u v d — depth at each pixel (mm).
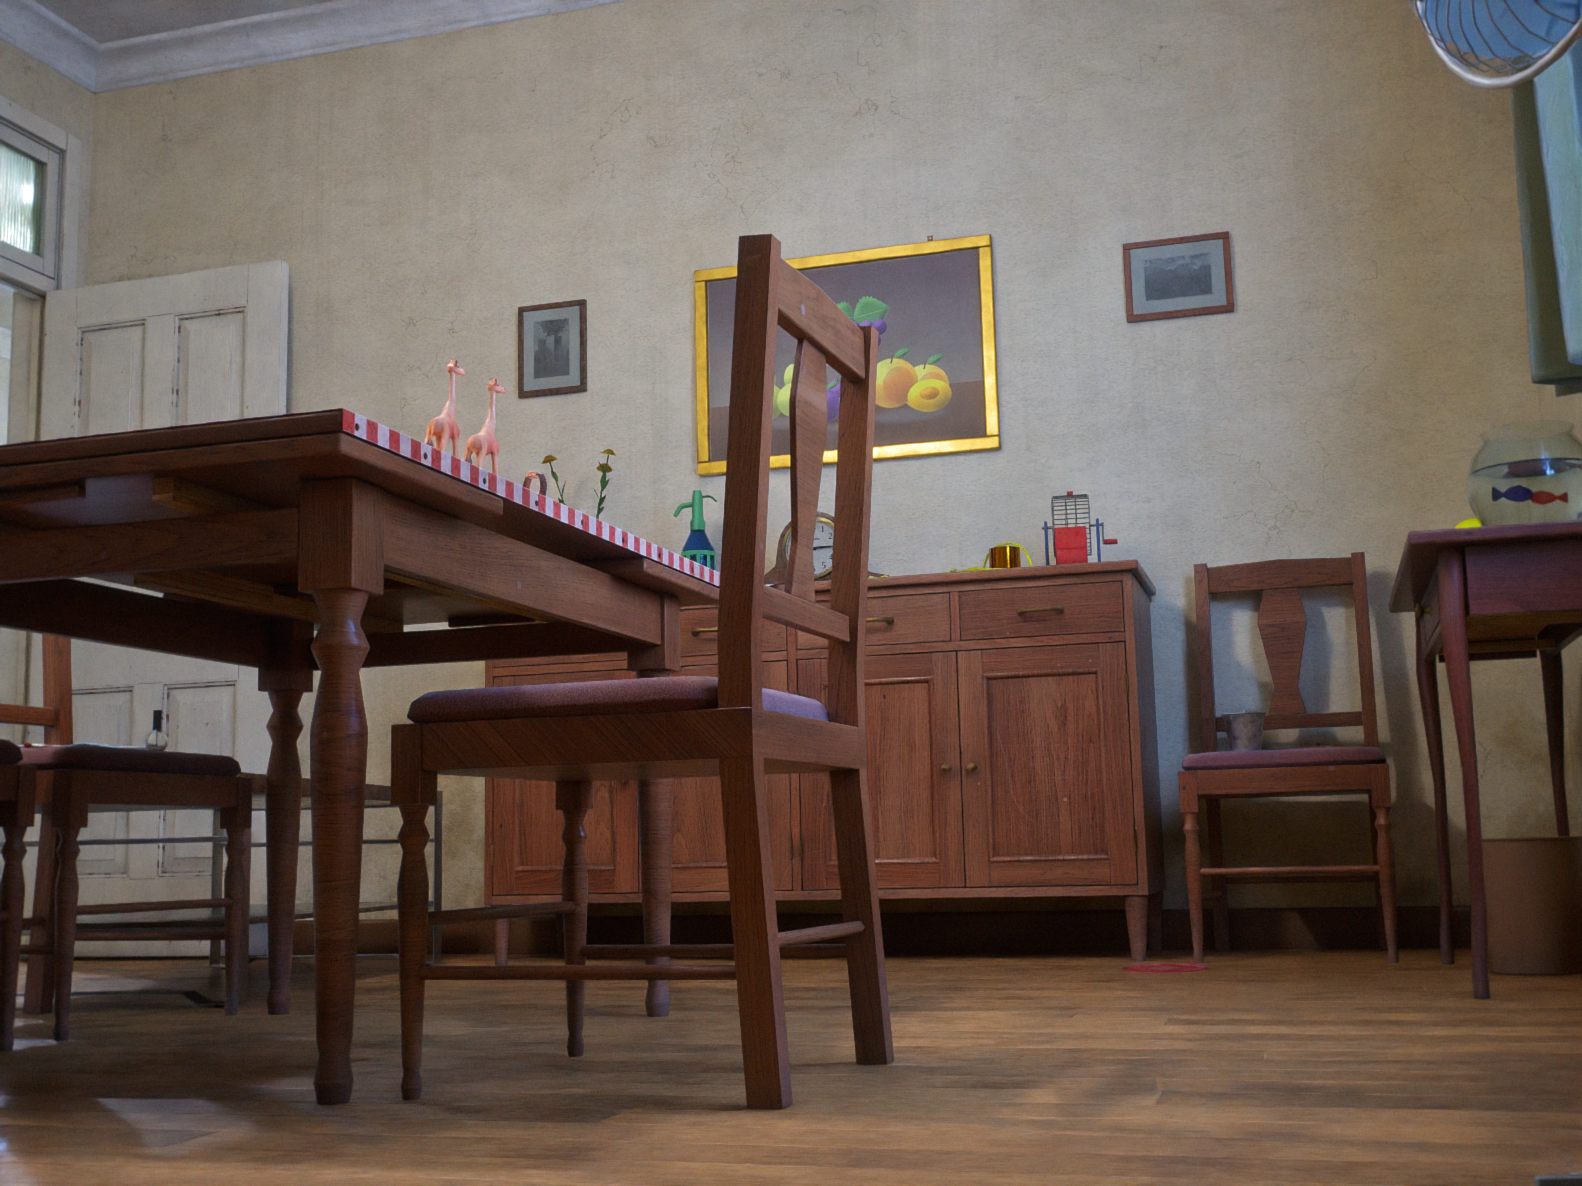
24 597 2580
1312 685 4352
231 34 5522
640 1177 1460
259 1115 1870
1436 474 4335
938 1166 1478
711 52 5086
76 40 5544
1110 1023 2614
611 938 4786
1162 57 4687
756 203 4978
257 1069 2287
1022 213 4742
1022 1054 2254
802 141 4962
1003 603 4132
